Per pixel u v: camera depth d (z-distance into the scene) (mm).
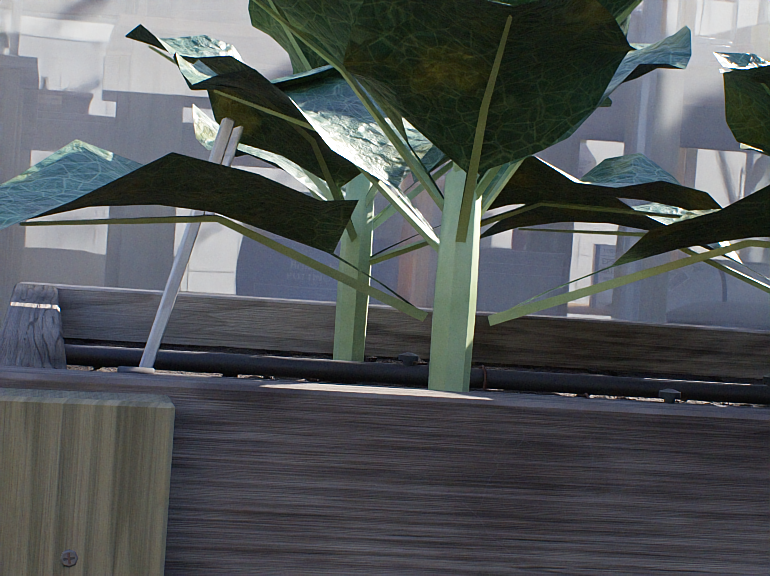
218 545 950
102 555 902
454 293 1215
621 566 985
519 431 973
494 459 971
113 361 1485
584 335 1887
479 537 972
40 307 1455
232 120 1388
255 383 967
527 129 1146
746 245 1165
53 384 932
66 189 1089
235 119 1523
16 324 1258
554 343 1882
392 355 1855
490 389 1603
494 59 1071
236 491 950
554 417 975
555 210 1759
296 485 955
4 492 893
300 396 953
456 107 1126
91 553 901
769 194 1080
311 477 956
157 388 941
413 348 1858
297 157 1545
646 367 1899
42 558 897
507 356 1875
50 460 896
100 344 1758
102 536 901
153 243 3233
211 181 1028
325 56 1208
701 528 991
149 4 6235
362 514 961
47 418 894
